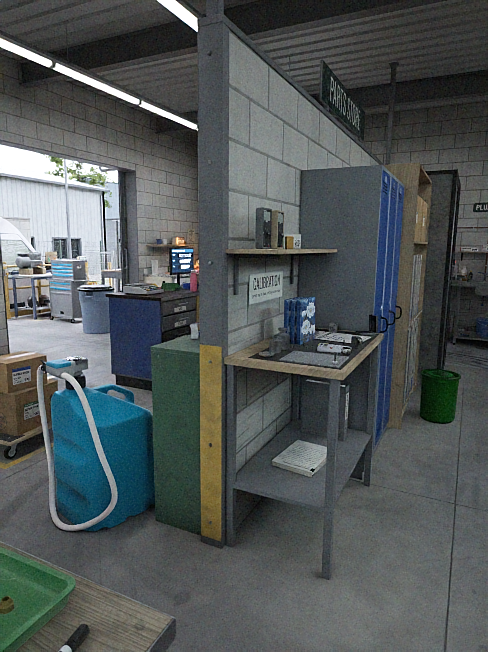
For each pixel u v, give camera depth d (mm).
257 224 1895
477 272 6773
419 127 6841
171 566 1981
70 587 726
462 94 5415
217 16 1720
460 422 3649
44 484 2646
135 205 7154
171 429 2173
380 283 2670
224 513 2089
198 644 1595
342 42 4611
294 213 2585
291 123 2430
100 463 2156
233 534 2102
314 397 2557
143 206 7305
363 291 2558
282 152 2359
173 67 5301
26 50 3878
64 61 4251
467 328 6961
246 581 1896
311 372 1790
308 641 1611
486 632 1656
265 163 2183
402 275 3320
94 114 6227
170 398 2147
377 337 2418
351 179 2496
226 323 1950
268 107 2161
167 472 2224
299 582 1893
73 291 7962
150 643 666
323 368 1794
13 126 5172
